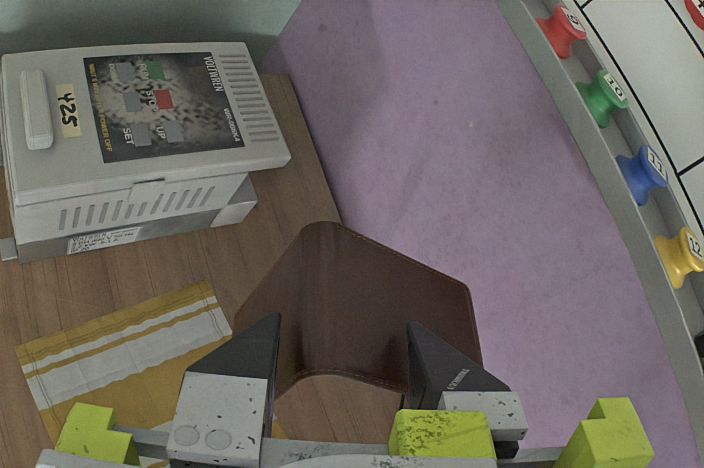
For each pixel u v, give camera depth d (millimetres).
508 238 417
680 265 254
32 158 305
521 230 406
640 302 330
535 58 289
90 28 516
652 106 295
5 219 385
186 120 378
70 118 330
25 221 323
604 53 316
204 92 396
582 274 366
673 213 290
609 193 264
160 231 444
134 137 349
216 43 427
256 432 130
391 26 493
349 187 571
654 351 323
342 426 466
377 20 508
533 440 410
